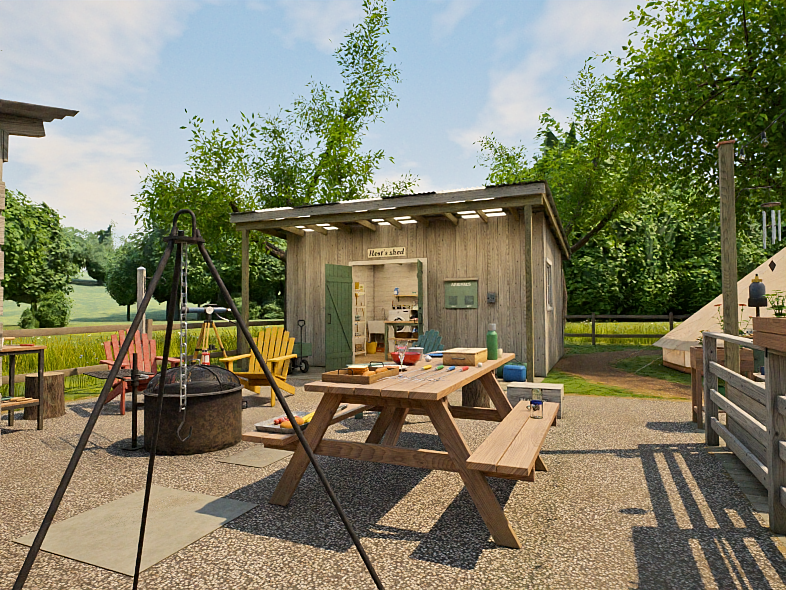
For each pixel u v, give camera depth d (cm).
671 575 213.7
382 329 1341.4
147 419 407.7
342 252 997.3
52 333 678.1
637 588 203.9
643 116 1249.6
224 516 276.8
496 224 875.1
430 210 773.1
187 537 251.4
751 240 4431.8
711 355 415.7
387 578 212.9
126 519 273.7
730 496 302.8
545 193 755.4
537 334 842.3
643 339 1618.5
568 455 389.8
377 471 354.3
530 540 246.9
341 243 998.8
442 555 232.5
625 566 221.4
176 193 1409.1
